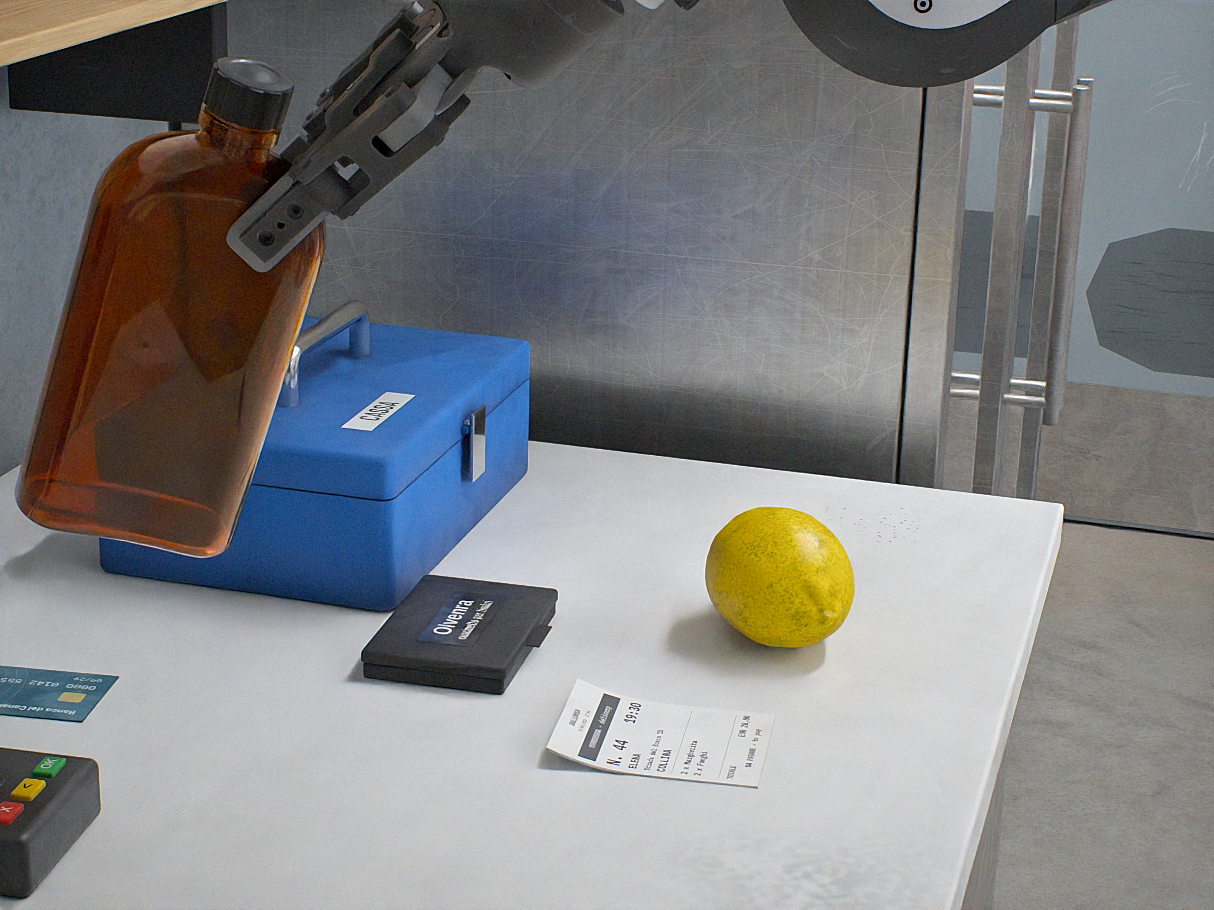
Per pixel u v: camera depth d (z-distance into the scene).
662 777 1.069
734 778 1.069
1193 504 3.914
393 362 1.384
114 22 1.176
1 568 1.293
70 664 1.172
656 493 1.442
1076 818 2.952
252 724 1.112
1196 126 3.721
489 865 0.987
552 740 1.083
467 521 1.355
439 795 1.047
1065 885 2.785
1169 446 3.896
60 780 0.986
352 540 1.236
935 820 1.037
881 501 1.439
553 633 1.228
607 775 1.071
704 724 1.123
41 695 1.133
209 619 1.233
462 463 1.333
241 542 1.256
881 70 0.760
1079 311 3.872
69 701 1.128
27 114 1.439
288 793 1.045
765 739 1.109
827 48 0.765
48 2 1.201
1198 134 3.724
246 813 1.025
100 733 1.098
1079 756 3.124
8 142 1.421
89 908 0.943
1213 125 3.712
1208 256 3.779
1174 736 3.191
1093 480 3.954
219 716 1.119
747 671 1.187
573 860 0.993
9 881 0.943
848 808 1.046
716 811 1.040
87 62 1.365
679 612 1.260
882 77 0.764
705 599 1.279
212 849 0.993
